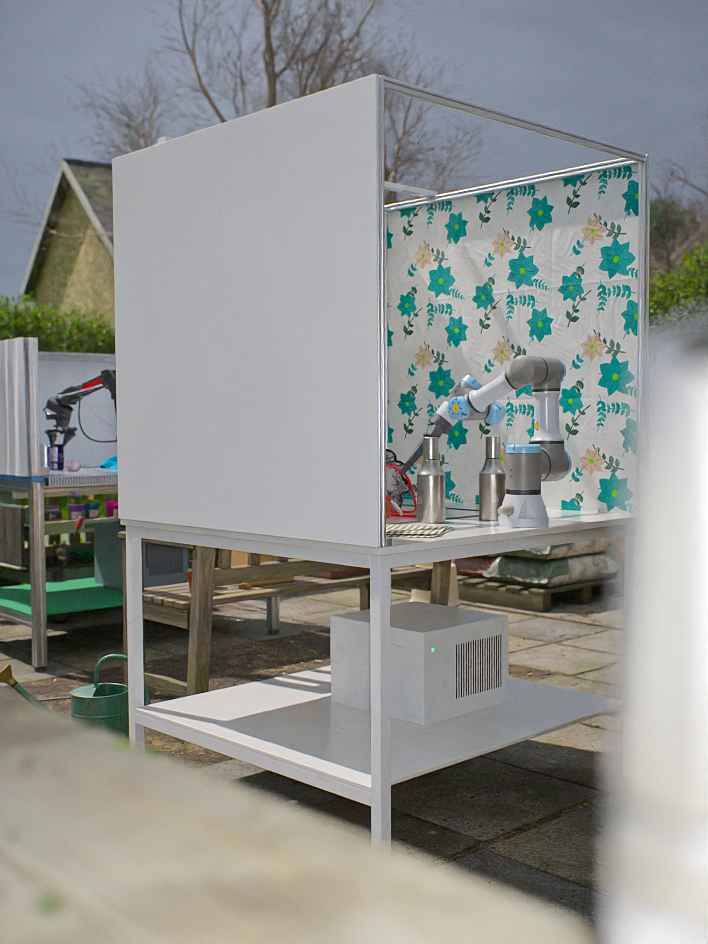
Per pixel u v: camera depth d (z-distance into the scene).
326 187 2.428
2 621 5.708
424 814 2.897
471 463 3.542
